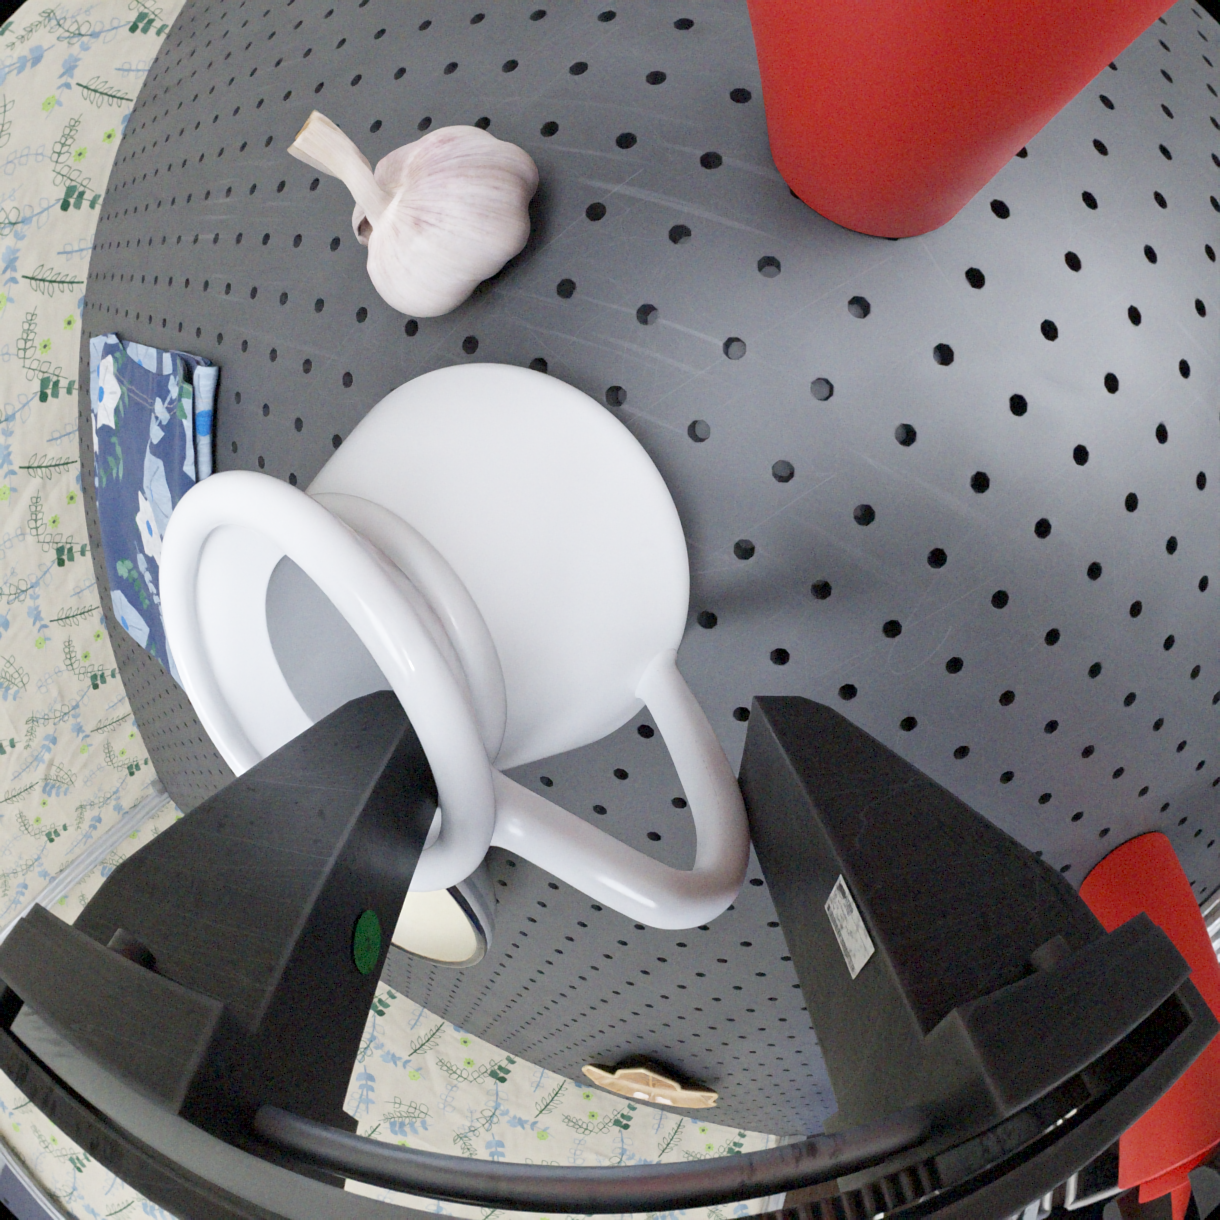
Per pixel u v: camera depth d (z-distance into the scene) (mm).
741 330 118
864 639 141
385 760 73
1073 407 93
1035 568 114
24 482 224
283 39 92
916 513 122
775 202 100
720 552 146
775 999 240
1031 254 80
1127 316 73
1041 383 94
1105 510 99
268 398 176
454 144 86
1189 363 67
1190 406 72
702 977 245
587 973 282
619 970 267
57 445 248
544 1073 457
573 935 262
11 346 154
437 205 91
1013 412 106
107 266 181
